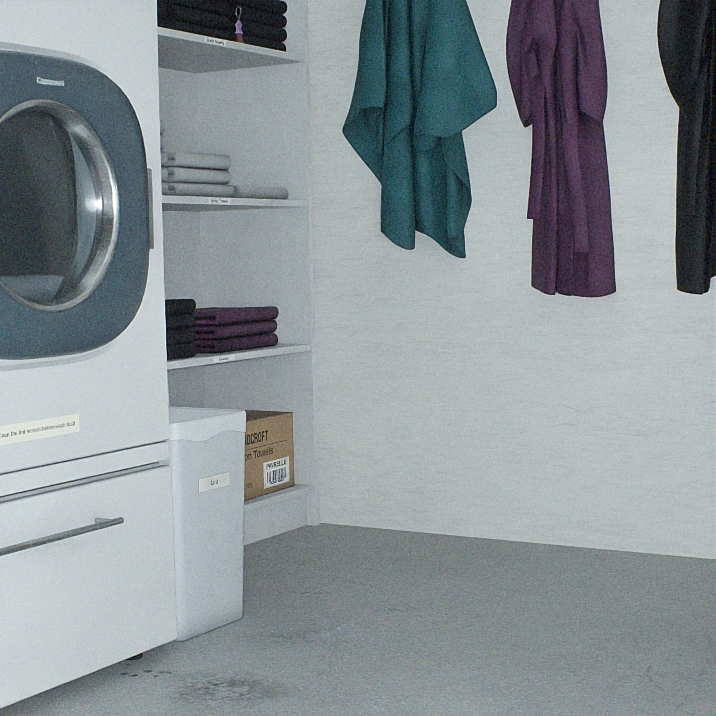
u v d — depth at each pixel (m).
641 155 3.283
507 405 3.511
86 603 2.356
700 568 3.178
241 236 3.830
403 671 2.453
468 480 3.583
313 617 2.831
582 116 3.290
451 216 3.478
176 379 3.822
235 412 2.828
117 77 2.400
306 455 3.778
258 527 3.596
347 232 3.708
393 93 3.473
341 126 3.692
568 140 3.268
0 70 2.088
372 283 3.681
